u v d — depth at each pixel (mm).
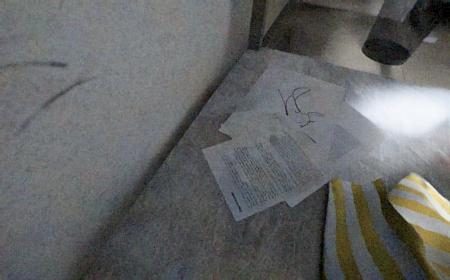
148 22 275
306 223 321
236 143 407
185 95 442
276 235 309
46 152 207
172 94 393
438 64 1025
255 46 624
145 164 386
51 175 220
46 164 211
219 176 364
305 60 610
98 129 258
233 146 403
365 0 1306
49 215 234
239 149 399
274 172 372
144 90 314
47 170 214
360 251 275
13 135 176
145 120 342
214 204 334
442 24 1347
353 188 356
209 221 318
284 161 386
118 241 295
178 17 331
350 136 433
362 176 376
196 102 507
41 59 177
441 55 1084
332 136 430
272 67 579
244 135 420
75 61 204
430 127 460
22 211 204
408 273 227
